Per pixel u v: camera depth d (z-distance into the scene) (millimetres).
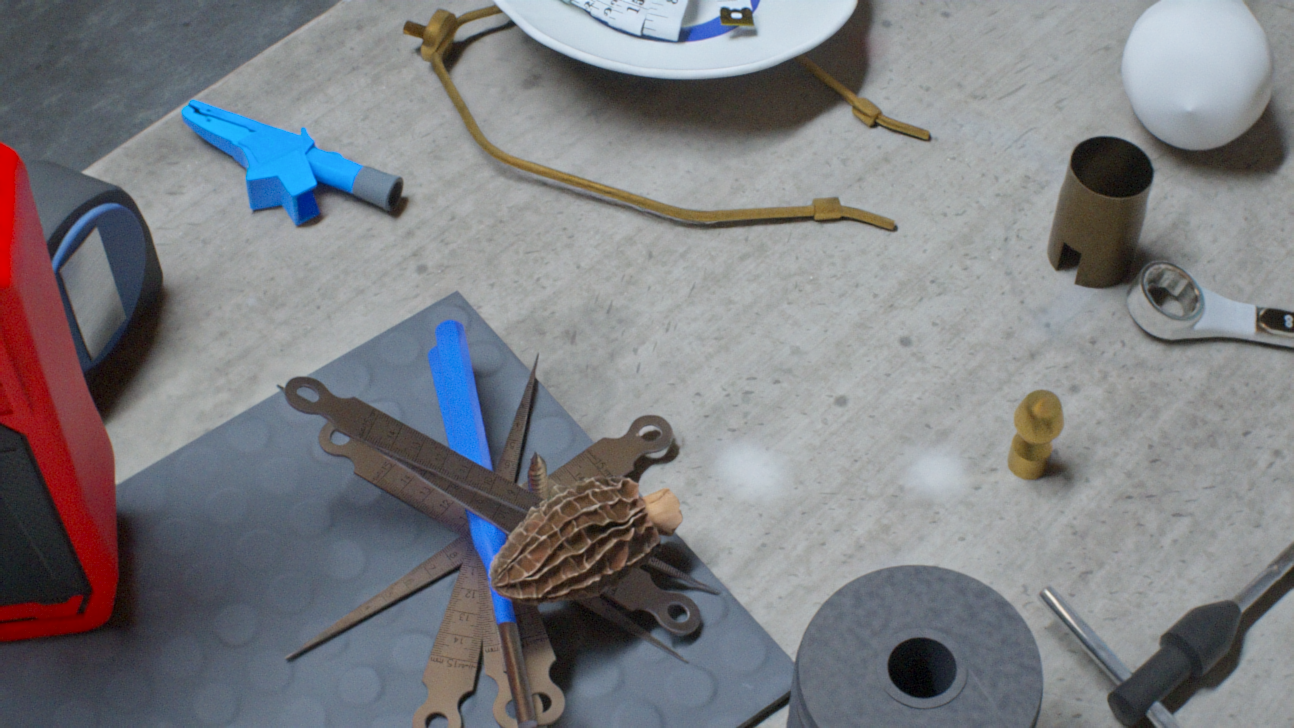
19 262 480
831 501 638
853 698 537
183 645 597
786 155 735
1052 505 637
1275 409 662
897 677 566
